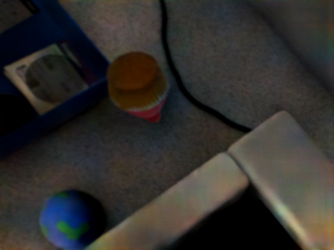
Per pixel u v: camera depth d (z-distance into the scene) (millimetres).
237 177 469
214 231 500
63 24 595
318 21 620
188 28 652
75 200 501
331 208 482
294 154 488
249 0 698
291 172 482
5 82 577
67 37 605
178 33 647
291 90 663
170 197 450
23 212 549
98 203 522
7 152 546
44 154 570
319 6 603
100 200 571
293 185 479
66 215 493
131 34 632
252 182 479
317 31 633
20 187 555
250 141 481
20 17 600
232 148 478
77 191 513
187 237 475
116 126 597
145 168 592
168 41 641
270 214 485
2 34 590
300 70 674
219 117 624
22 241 541
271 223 483
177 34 646
